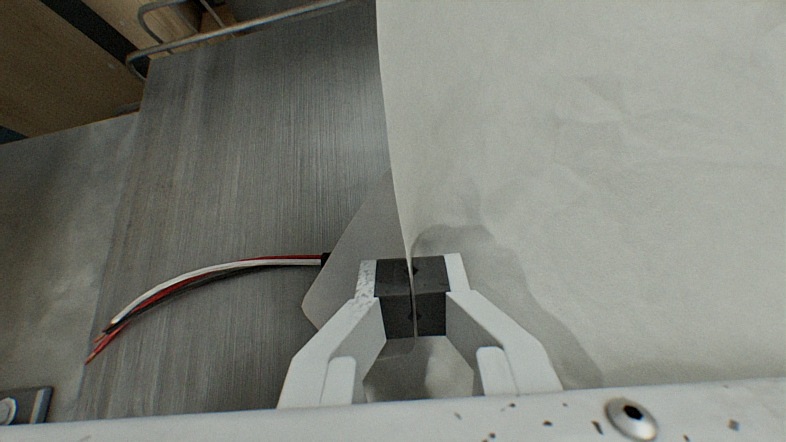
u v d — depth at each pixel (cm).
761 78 9.3
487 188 10.1
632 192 9.6
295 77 15.6
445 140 8.8
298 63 15.8
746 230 8.3
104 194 26.1
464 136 9.3
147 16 65.9
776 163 8.6
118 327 12.3
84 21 53.0
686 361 7.9
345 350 6.8
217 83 16.5
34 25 46.0
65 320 22.8
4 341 23.2
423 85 7.9
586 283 9.5
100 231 24.9
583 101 10.2
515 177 10.3
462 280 8.0
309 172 13.6
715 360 7.7
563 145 10.3
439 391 9.8
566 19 9.9
